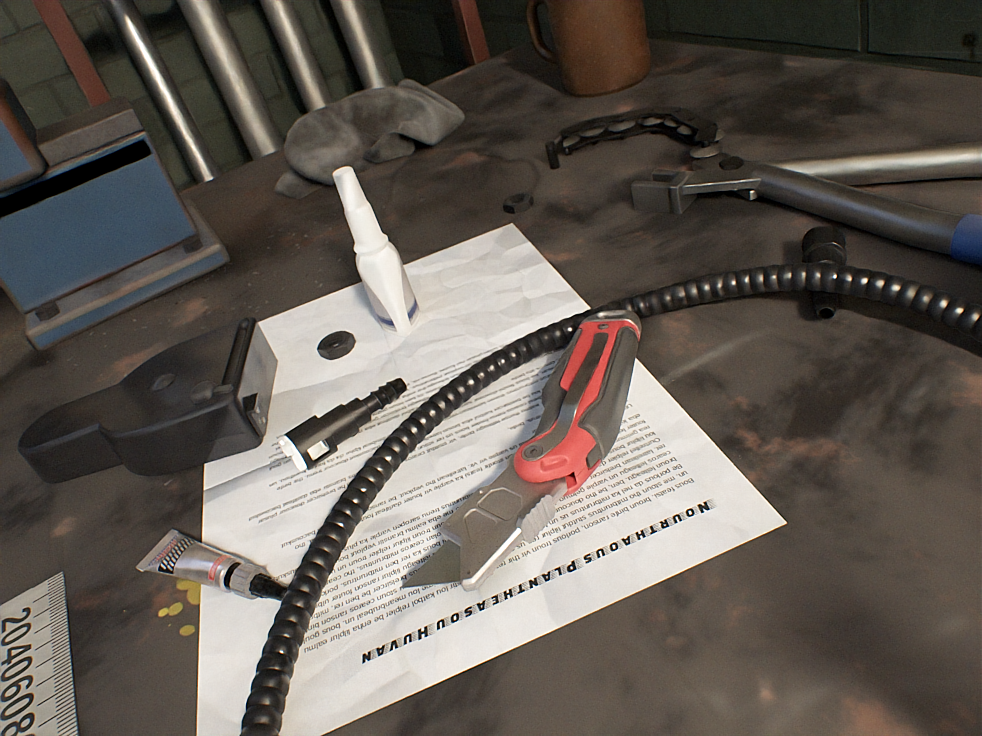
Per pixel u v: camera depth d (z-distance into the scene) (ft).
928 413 0.928
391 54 4.673
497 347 1.286
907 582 0.759
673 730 0.703
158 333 1.689
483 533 0.900
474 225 1.709
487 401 1.174
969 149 1.289
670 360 1.142
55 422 1.309
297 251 1.857
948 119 1.527
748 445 0.964
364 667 0.844
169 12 4.018
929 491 0.838
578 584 0.859
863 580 0.774
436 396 1.148
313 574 0.927
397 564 0.954
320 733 0.792
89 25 3.868
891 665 0.698
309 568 0.931
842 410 0.969
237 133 4.419
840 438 0.933
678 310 1.240
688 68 2.191
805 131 1.654
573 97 2.250
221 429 1.201
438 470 1.076
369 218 1.320
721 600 0.798
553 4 2.096
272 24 3.827
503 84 2.550
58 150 1.740
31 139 1.701
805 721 0.679
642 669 0.760
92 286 1.868
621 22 2.077
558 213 1.646
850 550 0.805
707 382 1.080
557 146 1.841
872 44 1.875
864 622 0.738
